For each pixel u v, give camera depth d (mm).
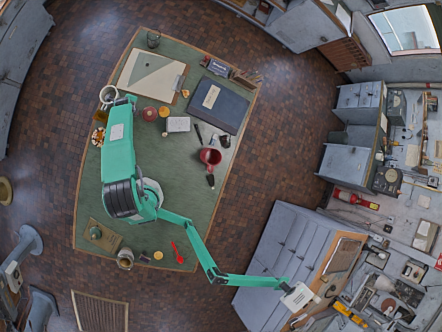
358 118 2277
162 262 928
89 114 1229
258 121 1978
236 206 2076
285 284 611
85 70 1097
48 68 875
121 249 796
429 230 1222
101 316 1539
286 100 2084
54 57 873
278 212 2126
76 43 954
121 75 651
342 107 2281
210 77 842
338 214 2457
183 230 949
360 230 1972
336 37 1340
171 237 926
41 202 1104
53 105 1019
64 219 1257
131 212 311
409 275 1218
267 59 1861
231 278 515
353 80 2433
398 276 1386
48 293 1137
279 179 2268
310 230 1667
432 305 820
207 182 955
